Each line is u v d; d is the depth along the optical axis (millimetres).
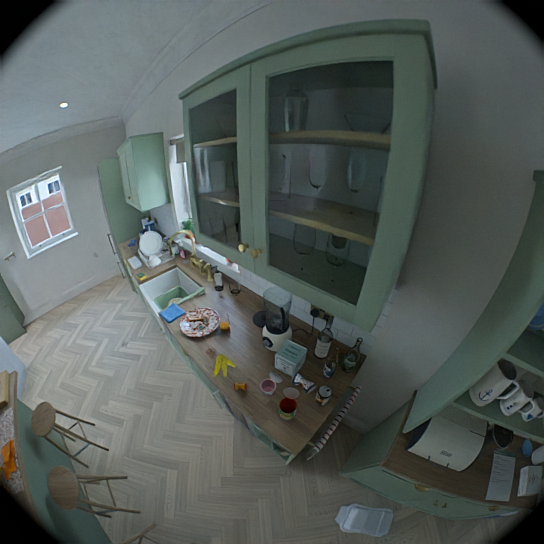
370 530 436
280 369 973
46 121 946
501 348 298
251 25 535
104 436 1018
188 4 384
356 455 1004
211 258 1648
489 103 243
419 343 741
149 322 2348
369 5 253
